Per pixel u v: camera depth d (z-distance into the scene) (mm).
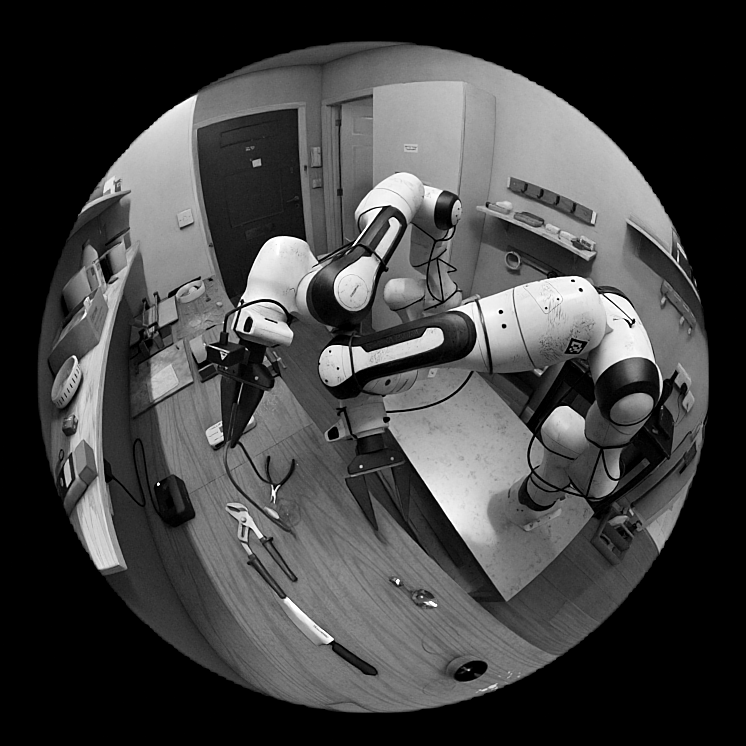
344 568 513
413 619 427
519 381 1631
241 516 568
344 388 415
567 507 713
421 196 524
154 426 737
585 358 304
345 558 530
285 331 388
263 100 1316
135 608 168
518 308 293
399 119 1029
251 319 369
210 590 432
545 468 560
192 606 384
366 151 2182
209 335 1053
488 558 639
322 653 361
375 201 467
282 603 440
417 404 1022
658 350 796
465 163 996
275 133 1666
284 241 403
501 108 786
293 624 409
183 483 608
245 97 1181
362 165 2277
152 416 763
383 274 1862
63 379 261
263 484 645
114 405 654
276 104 1414
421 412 998
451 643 374
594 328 243
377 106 1050
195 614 369
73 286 345
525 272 1315
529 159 907
